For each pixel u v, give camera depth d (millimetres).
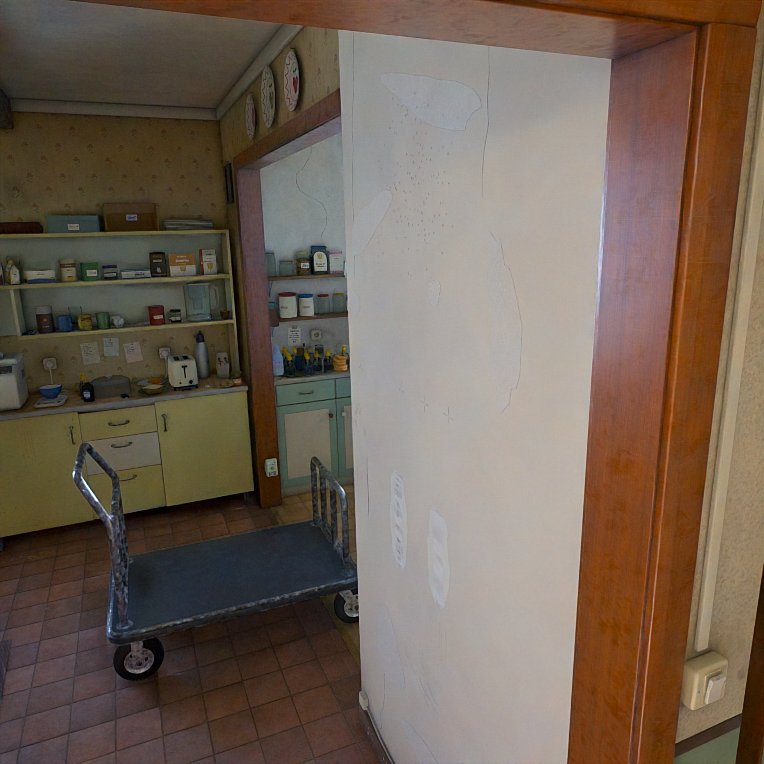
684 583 809
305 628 2878
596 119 875
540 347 1055
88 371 3993
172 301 4095
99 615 3012
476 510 1328
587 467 887
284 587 2706
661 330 730
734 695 942
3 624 2960
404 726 1905
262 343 3878
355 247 1823
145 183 3889
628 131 741
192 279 3891
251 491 4405
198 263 4108
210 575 2813
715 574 842
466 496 1362
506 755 1329
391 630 1915
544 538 1108
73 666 2661
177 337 4169
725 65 648
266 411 3985
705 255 696
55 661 2694
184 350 4206
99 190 3796
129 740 2265
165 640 2816
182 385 3875
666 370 733
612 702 888
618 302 788
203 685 2531
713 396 753
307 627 2885
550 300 1016
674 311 715
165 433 3830
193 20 2295
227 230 3912
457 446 1375
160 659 2571
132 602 2620
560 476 1045
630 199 751
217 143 4006
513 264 1100
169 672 2611
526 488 1143
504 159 1089
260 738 2262
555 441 1046
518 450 1153
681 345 717
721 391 779
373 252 1699
